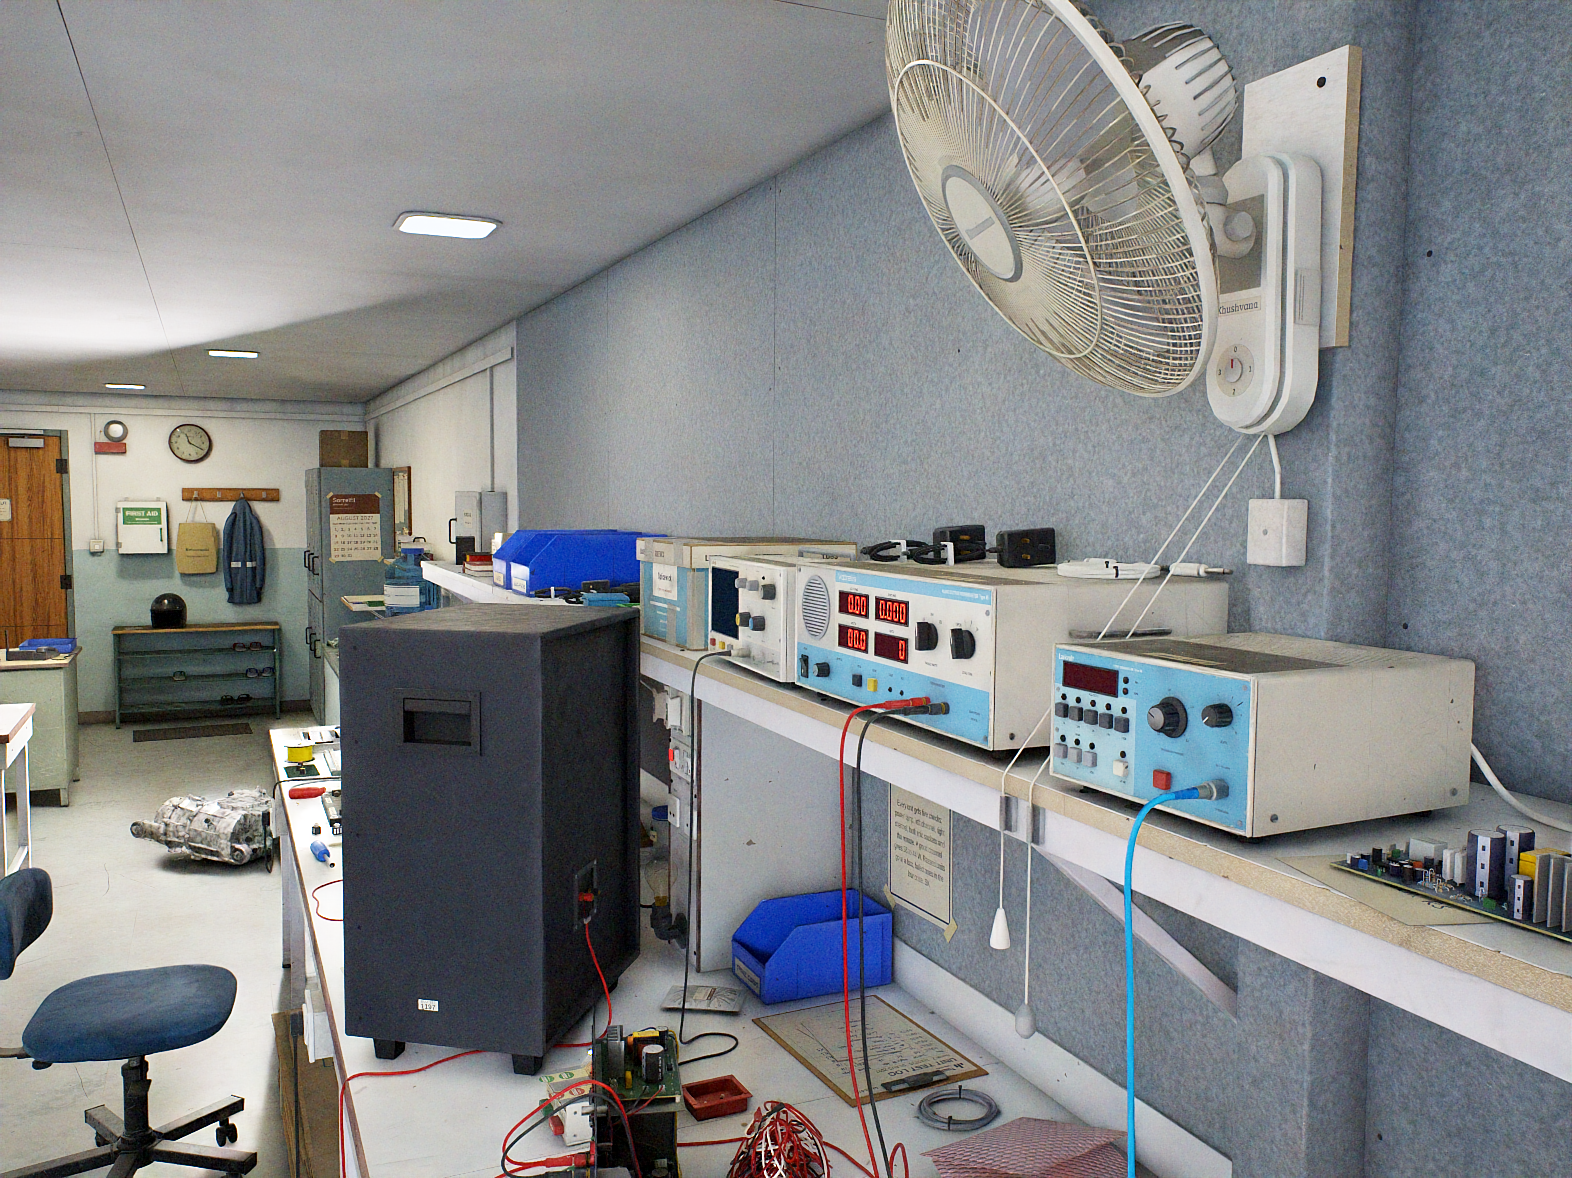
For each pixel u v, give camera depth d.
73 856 5.789
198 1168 3.155
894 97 1.207
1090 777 1.086
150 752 8.052
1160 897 1.013
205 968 3.193
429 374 6.765
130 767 7.620
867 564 1.577
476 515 5.038
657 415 3.311
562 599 3.043
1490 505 1.156
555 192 2.758
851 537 2.315
